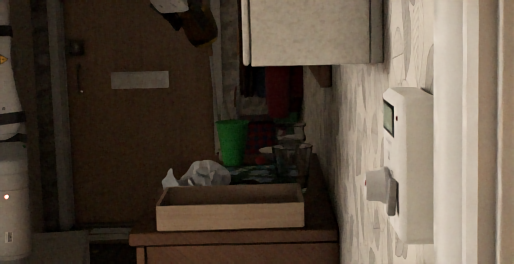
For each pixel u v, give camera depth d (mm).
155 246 1441
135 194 5022
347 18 765
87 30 4902
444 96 409
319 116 2016
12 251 1660
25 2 4056
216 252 1439
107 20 4892
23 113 1634
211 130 4962
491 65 371
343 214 1318
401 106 501
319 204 1615
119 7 4881
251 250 1437
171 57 4912
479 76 372
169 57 4912
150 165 4997
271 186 1594
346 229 1265
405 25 636
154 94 4942
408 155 502
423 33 559
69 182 4975
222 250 1439
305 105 3041
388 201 513
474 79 373
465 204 386
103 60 4922
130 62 4921
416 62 590
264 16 766
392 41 710
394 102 519
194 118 4955
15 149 1682
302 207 1432
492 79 372
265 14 766
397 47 681
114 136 4979
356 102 1051
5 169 1638
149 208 1622
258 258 1439
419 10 572
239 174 1925
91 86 4944
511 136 369
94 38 4907
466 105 379
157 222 1437
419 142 501
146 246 1444
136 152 4989
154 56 4913
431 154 502
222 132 2019
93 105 4958
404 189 506
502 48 364
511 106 367
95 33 4903
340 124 1334
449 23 401
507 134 369
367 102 922
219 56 4784
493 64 371
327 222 1473
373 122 868
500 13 363
